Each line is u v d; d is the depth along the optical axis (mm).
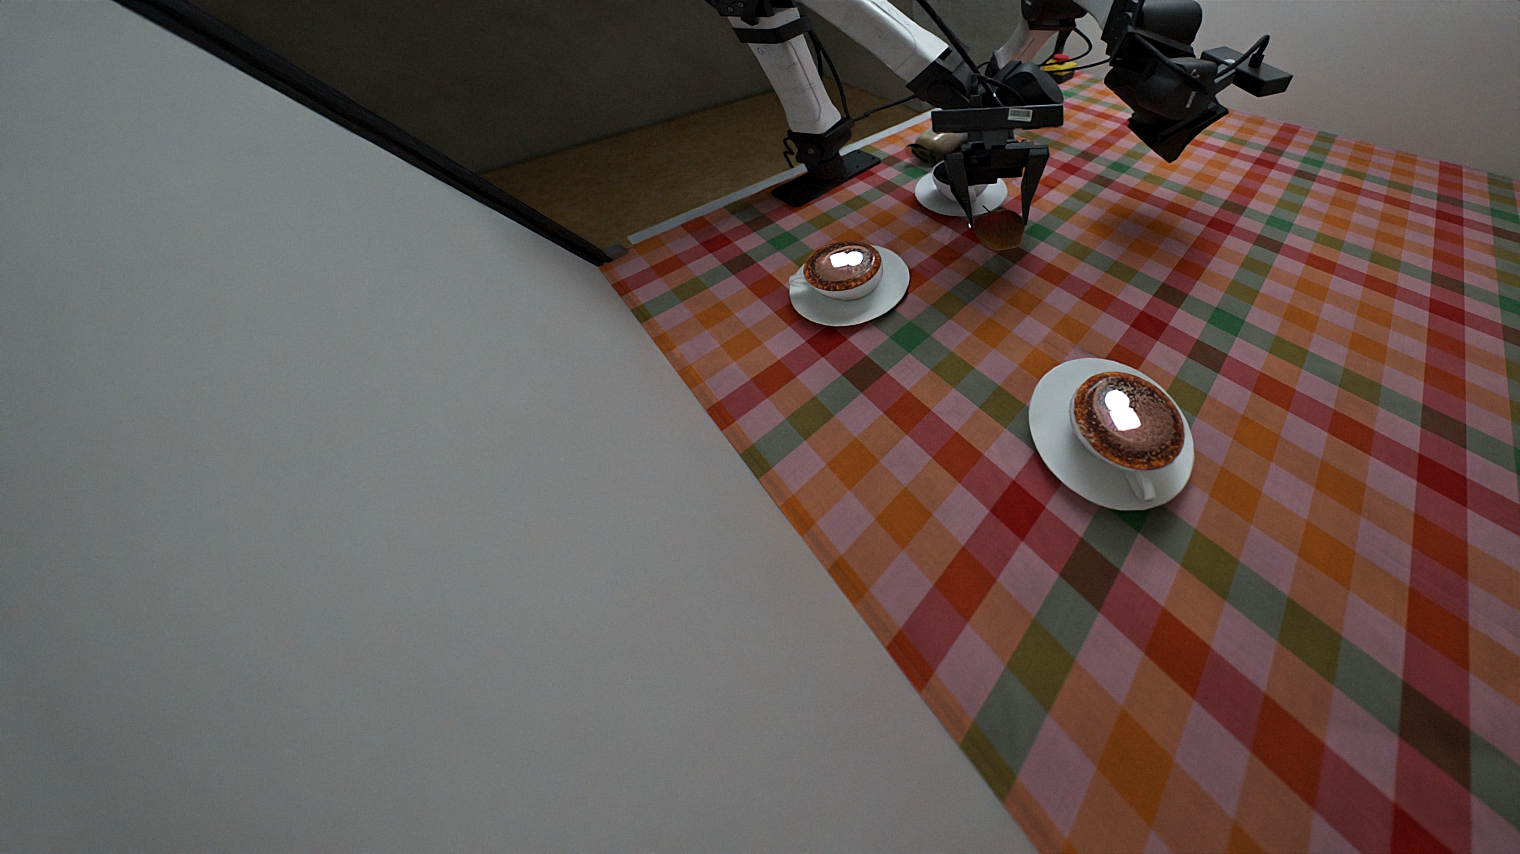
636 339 403
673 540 198
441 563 117
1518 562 301
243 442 106
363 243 210
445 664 99
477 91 1837
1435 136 731
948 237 575
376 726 84
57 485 79
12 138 125
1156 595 285
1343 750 234
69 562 73
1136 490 307
